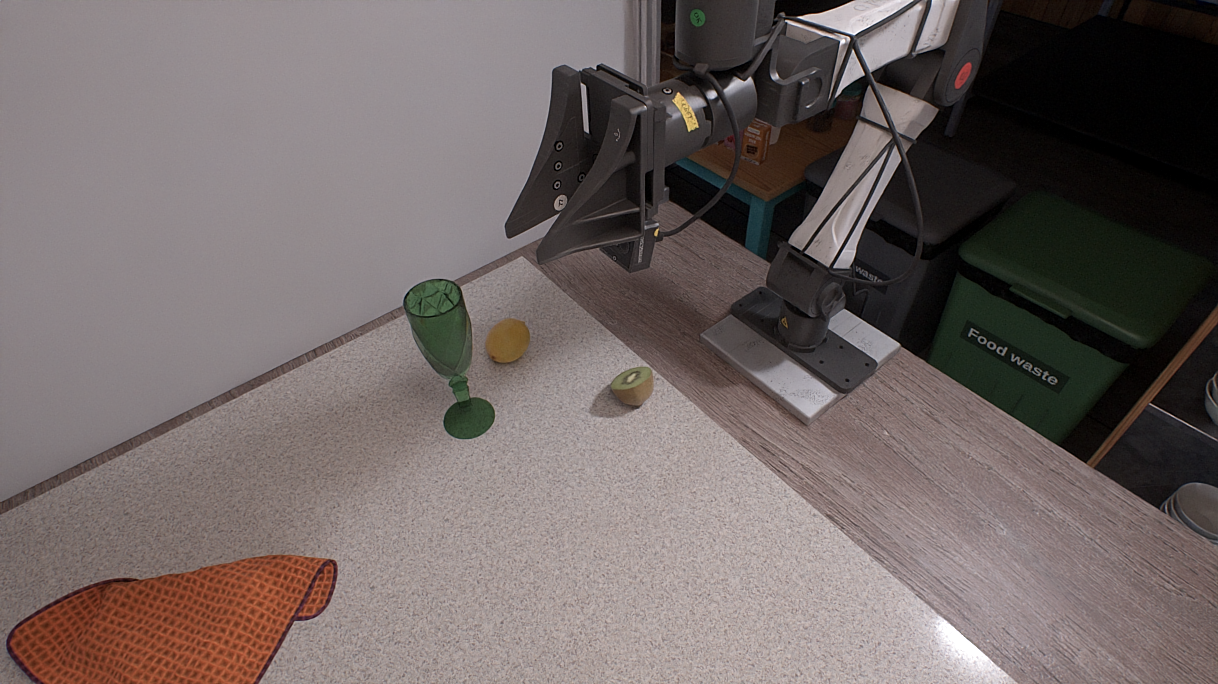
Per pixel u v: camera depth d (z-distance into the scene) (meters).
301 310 0.878
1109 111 2.634
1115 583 0.661
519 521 0.724
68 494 0.765
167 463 0.791
